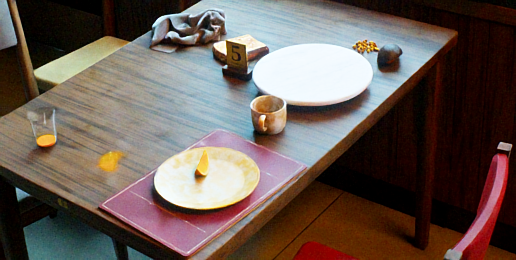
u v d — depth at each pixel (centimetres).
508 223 262.4
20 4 437.8
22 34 280.8
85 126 220.8
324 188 308.2
